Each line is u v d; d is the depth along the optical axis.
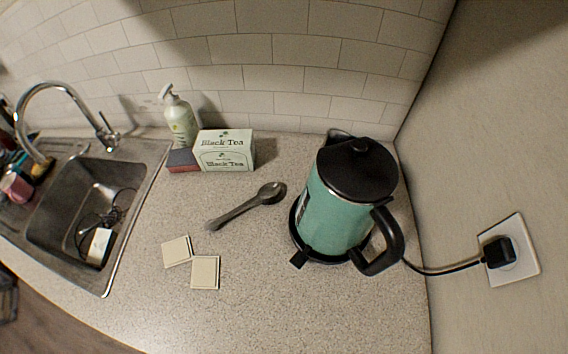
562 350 0.066
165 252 0.390
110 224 0.582
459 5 0.263
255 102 0.542
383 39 0.366
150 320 0.308
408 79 0.428
